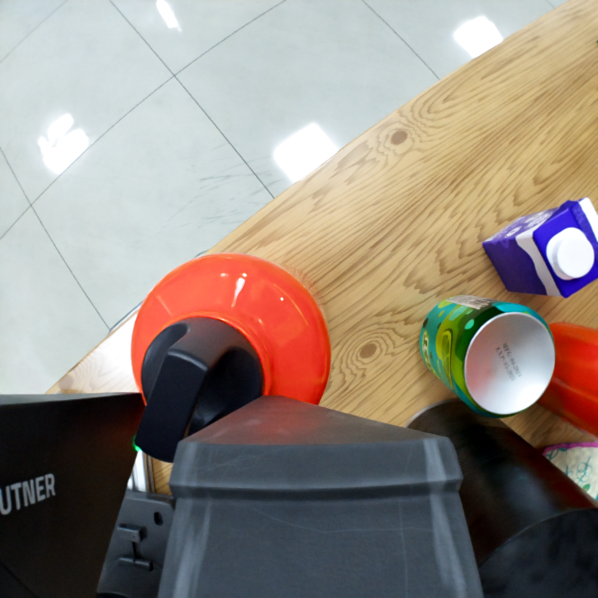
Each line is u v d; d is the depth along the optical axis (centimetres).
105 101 126.0
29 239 129.2
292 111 123.5
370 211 35.1
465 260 34.9
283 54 122.8
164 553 33.5
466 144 34.4
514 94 33.9
